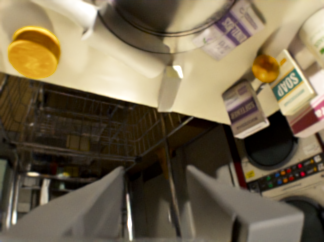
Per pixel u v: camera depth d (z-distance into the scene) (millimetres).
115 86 328
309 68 332
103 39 186
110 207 86
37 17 195
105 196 80
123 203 3861
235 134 337
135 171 3935
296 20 238
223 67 318
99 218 70
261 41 273
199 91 370
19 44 193
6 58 233
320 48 216
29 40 194
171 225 2732
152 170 3543
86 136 1277
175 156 3035
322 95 304
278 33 260
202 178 93
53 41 221
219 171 2309
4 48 218
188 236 2384
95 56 265
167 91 318
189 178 113
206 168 2512
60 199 65
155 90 352
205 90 369
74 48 246
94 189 78
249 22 232
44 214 52
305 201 1262
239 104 346
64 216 52
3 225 2454
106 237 75
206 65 310
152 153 3098
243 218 51
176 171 2934
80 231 52
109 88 330
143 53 213
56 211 55
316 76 317
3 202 2448
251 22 233
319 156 1284
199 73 325
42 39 205
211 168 2435
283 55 289
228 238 56
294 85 268
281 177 1540
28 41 193
